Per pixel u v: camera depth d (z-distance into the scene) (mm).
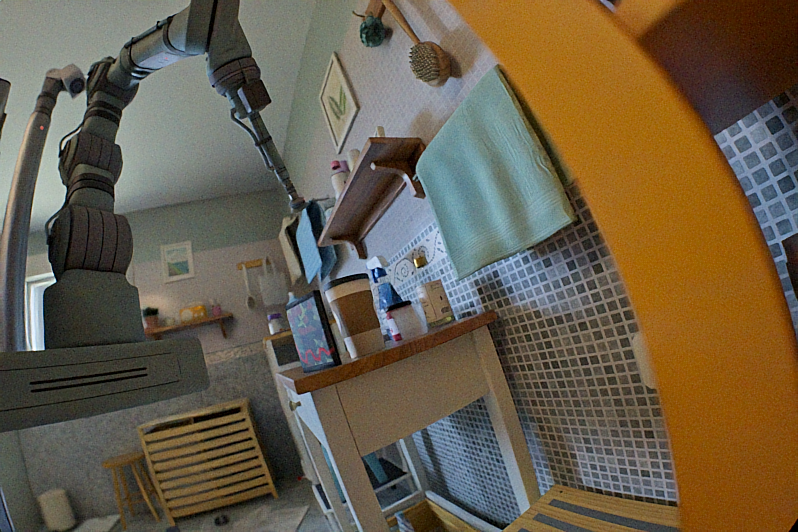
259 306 2258
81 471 1275
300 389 396
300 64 1502
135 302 362
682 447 59
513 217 417
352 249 1208
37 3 556
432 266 776
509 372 588
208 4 268
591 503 356
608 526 289
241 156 2082
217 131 1752
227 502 1336
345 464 393
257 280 2325
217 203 2423
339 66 1007
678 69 75
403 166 744
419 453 1055
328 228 1024
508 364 588
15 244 322
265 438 1909
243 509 1345
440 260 741
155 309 1825
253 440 1541
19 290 314
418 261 662
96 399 229
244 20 1127
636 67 59
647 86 59
